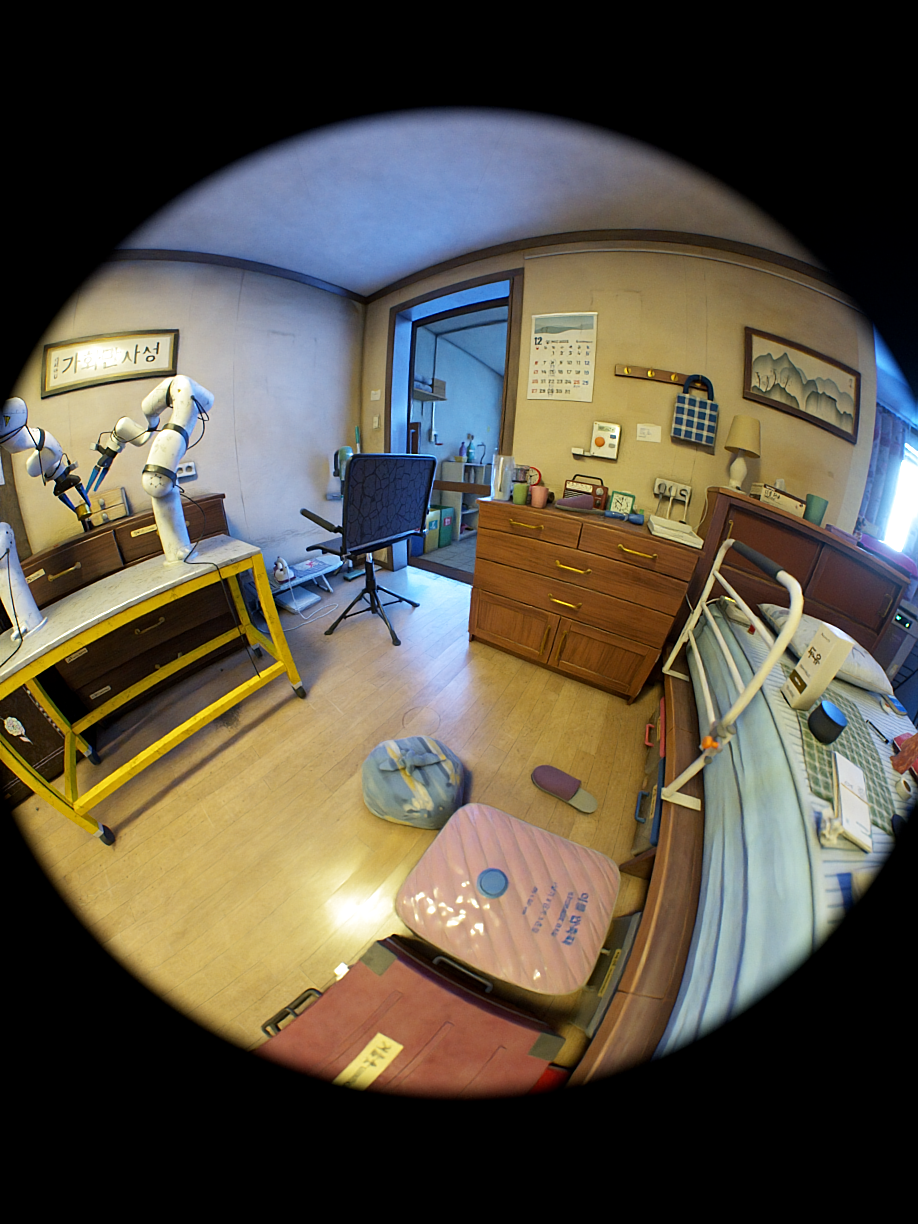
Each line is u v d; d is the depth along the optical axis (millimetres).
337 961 270
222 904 295
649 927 222
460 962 308
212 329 691
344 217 470
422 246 773
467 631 1535
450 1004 154
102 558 490
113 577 493
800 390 421
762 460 683
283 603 1618
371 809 619
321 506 1827
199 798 531
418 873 398
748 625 653
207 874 346
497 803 708
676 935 187
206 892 302
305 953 266
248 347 915
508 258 801
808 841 115
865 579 394
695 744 576
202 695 900
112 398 453
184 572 537
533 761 842
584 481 1213
